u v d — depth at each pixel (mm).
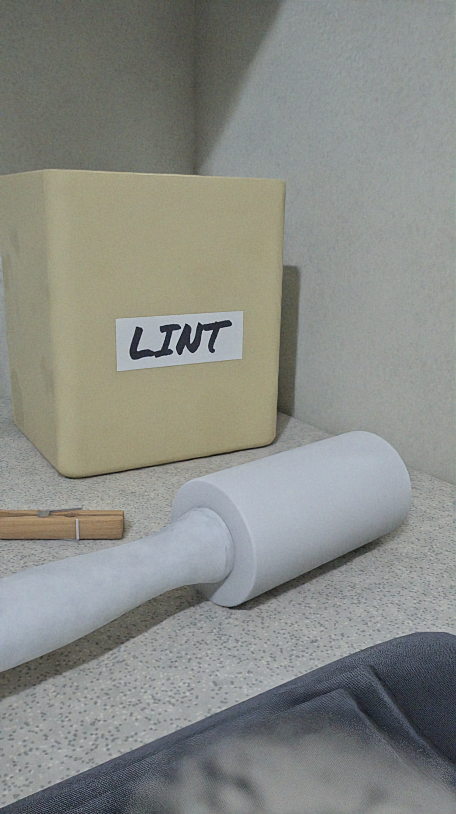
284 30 487
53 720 213
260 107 523
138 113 578
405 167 410
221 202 398
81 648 248
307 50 470
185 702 222
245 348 431
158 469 420
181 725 212
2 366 572
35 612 212
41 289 383
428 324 411
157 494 383
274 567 262
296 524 268
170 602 279
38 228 373
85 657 244
